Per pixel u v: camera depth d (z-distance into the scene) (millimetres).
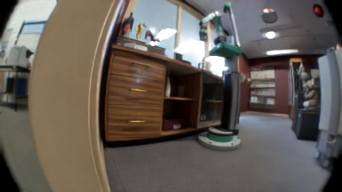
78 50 109
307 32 955
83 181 103
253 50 3468
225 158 694
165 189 397
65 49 96
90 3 104
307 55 1694
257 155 643
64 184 78
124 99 771
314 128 451
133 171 508
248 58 4240
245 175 441
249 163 560
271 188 249
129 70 786
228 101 1063
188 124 1355
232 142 905
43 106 78
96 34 122
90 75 124
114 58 711
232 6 1711
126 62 768
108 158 576
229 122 1009
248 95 4126
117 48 694
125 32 1022
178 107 1545
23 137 229
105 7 121
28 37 630
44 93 79
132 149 783
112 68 708
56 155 83
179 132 1090
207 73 1292
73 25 96
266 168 437
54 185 62
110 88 707
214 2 1755
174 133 1052
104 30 133
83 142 115
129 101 794
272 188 245
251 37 2680
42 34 65
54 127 88
